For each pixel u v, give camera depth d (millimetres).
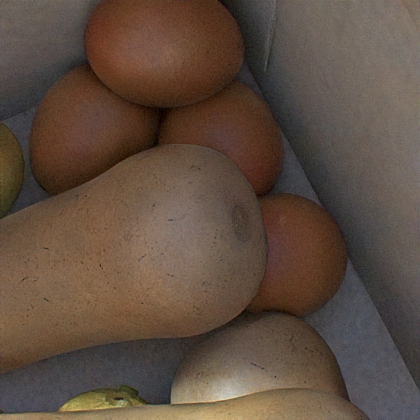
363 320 398
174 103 365
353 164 351
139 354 393
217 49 356
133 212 311
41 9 357
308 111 374
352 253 398
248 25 393
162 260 307
